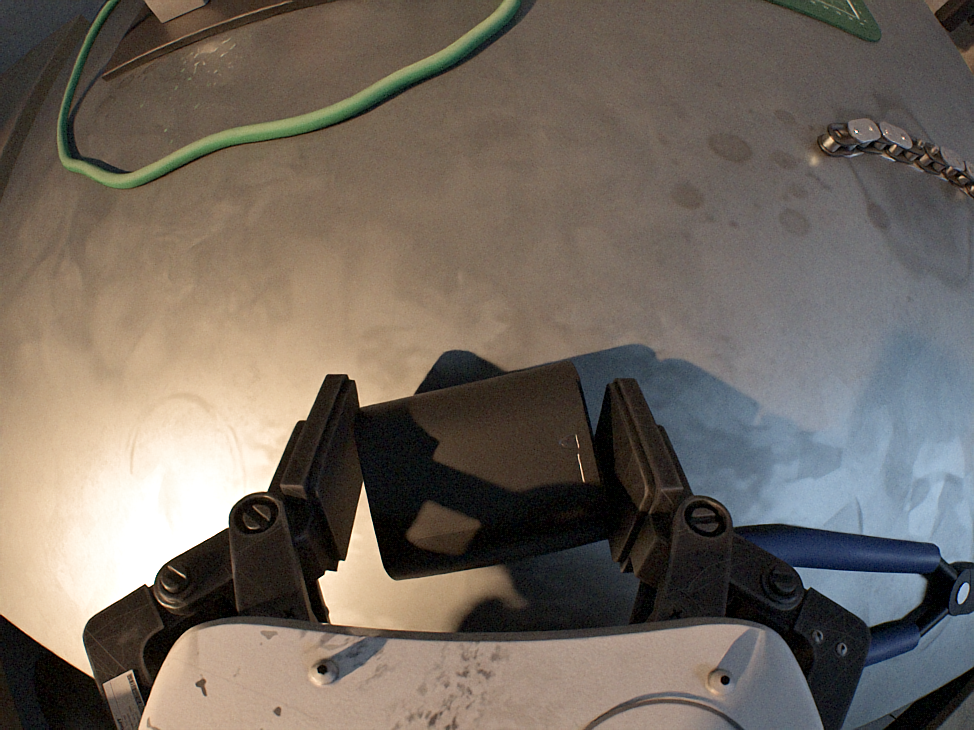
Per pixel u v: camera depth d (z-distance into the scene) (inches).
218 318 5.92
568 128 5.96
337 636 2.08
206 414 5.72
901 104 5.71
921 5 6.27
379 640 2.09
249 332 5.84
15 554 5.67
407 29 6.55
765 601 2.62
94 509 5.65
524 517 3.96
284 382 5.69
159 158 6.61
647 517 3.43
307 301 5.83
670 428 5.23
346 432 4.14
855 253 5.35
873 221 5.40
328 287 5.84
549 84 6.12
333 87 6.44
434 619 5.08
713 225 5.58
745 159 5.70
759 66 5.98
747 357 5.28
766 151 5.70
